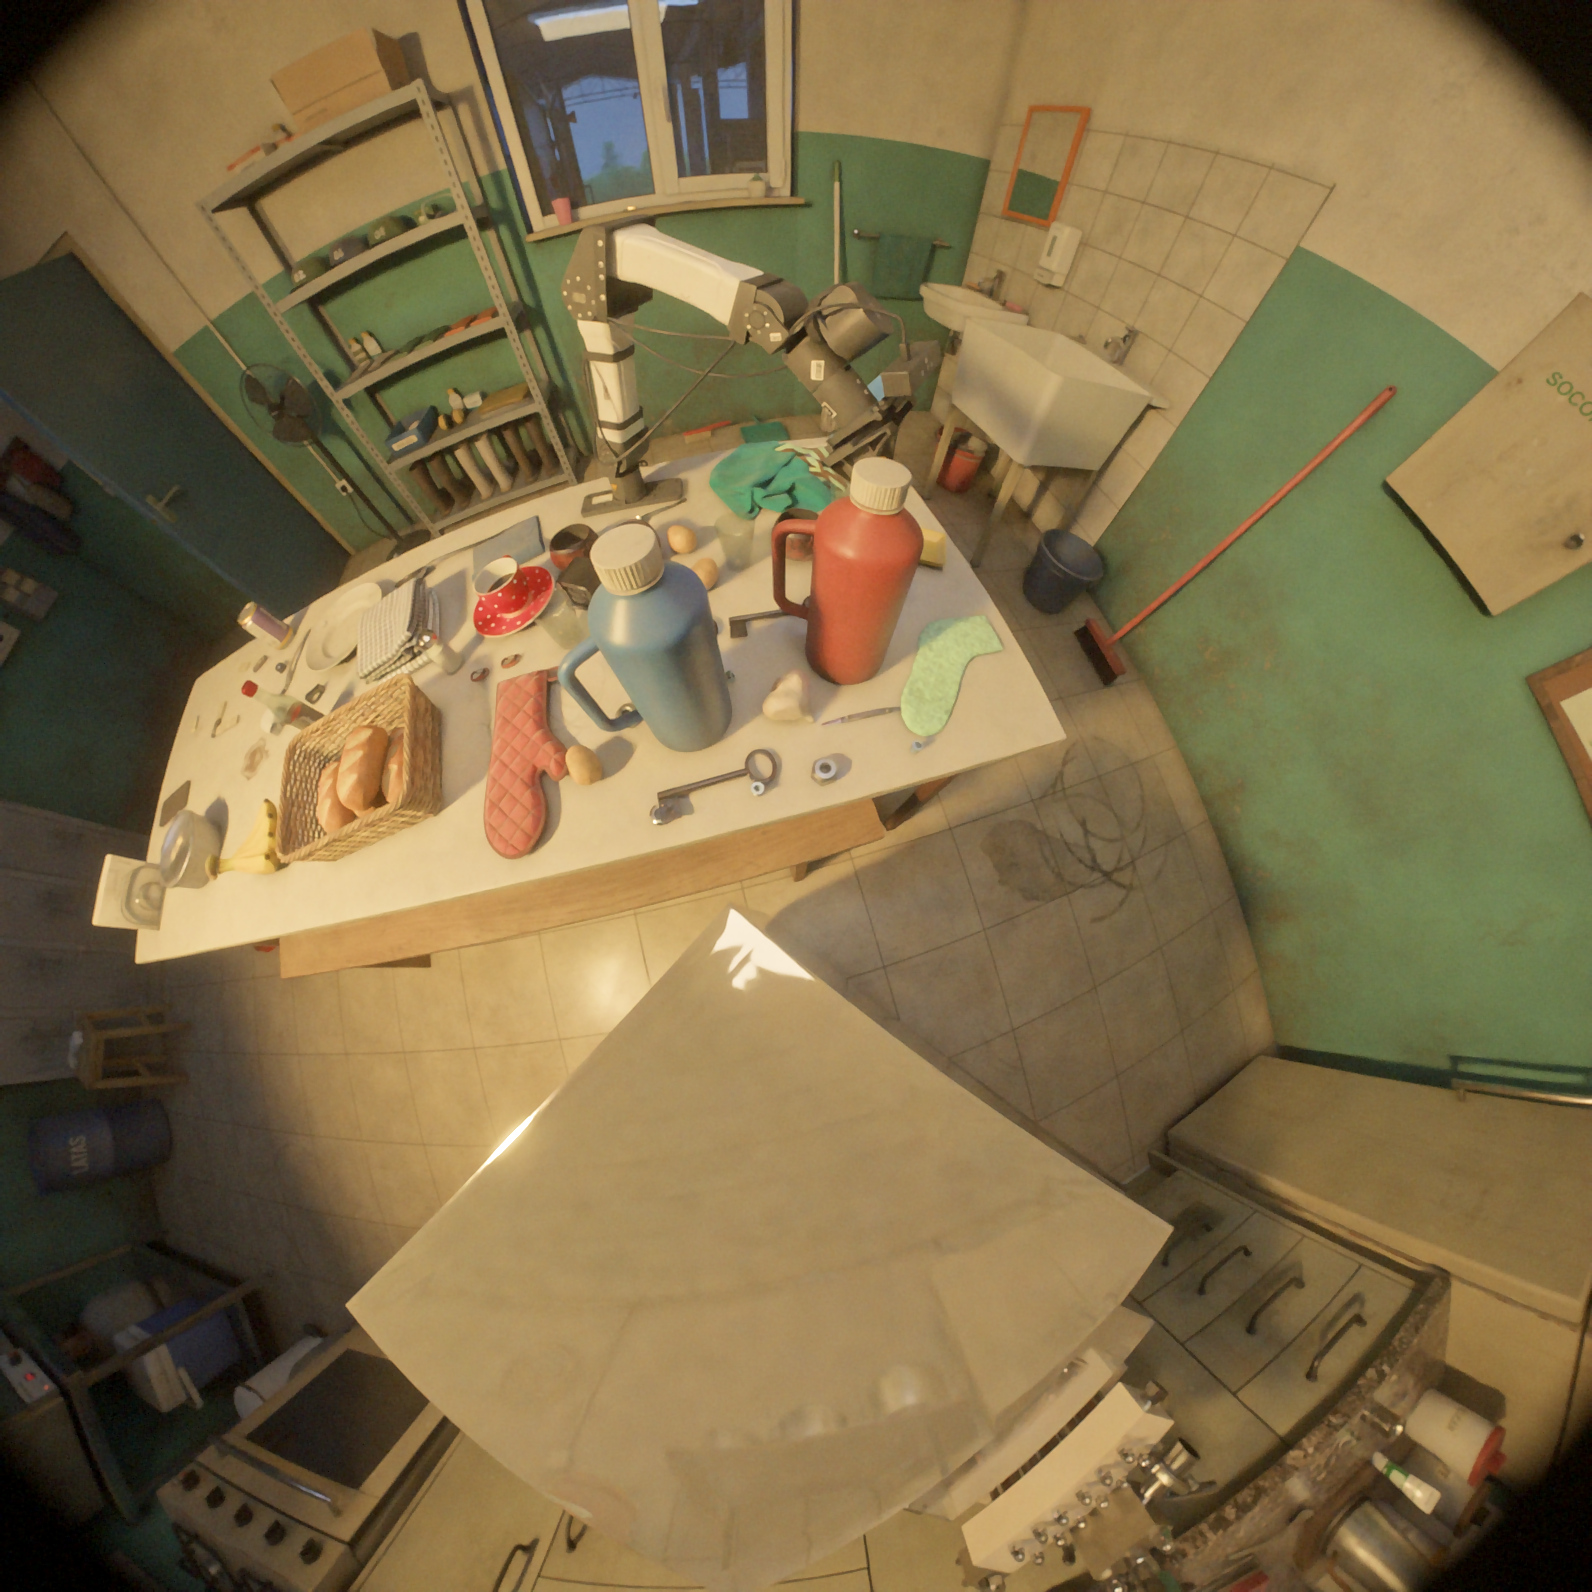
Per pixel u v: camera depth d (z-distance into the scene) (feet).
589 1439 0.401
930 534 2.065
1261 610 2.803
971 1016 3.453
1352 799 2.220
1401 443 1.036
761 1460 0.400
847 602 1.293
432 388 4.144
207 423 2.415
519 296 3.491
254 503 3.558
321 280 1.788
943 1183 0.722
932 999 3.523
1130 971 3.501
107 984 2.104
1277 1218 1.291
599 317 1.082
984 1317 0.569
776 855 2.559
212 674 1.991
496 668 1.842
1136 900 3.753
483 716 1.752
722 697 1.483
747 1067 0.834
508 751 1.592
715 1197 0.721
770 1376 0.524
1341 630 2.055
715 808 1.604
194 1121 2.362
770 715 1.620
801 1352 0.555
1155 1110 2.950
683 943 3.716
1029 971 3.570
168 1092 2.410
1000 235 3.275
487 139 1.576
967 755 1.674
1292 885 2.933
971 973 3.591
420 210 1.907
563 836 1.566
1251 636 3.002
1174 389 2.651
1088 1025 3.346
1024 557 5.410
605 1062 0.829
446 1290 0.556
